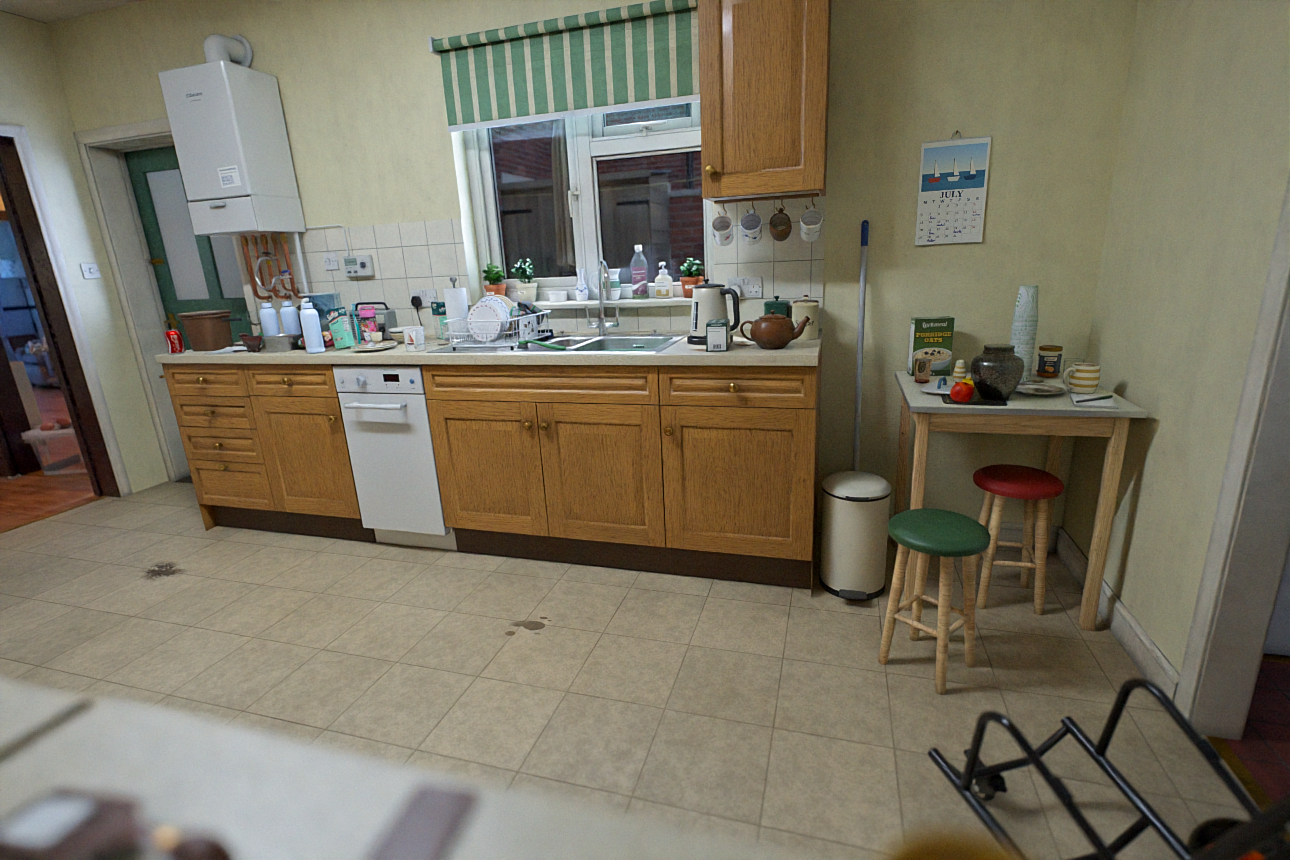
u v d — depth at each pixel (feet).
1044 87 6.947
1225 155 4.944
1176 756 4.933
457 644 6.862
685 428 7.321
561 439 7.849
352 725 5.717
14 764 1.467
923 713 5.516
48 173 10.831
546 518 8.221
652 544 7.856
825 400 8.605
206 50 9.240
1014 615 6.883
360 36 9.131
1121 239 6.720
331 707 5.967
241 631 7.322
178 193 11.709
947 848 0.972
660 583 7.927
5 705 1.676
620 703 5.828
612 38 8.082
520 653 6.648
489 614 7.419
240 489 9.777
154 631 7.413
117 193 11.700
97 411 11.642
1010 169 7.249
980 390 6.402
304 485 9.348
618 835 1.210
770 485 7.183
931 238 7.651
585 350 8.220
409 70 9.055
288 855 1.203
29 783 1.409
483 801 1.302
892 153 7.554
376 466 8.822
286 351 9.096
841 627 6.822
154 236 12.103
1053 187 7.176
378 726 5.688
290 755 1.452
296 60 9.539
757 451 7.117
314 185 10.054
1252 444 4.487
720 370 6.979
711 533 7.581
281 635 7.201
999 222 7.426
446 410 8.216
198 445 9.783
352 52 9.236
